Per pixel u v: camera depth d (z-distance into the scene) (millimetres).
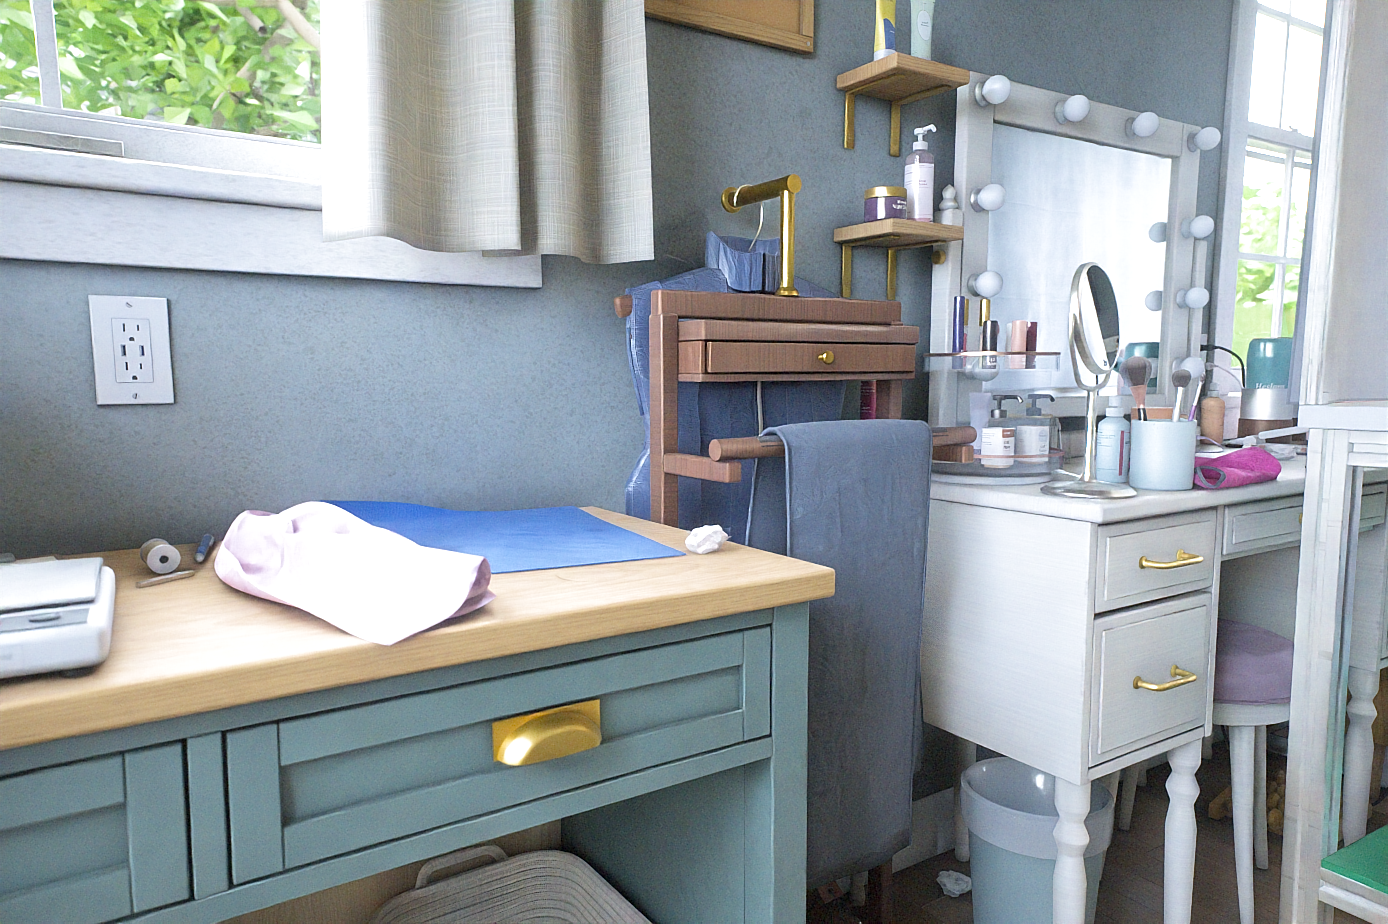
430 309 1177
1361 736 1724
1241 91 2136
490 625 697
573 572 870
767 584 840
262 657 617
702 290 1277
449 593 713
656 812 1080
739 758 863
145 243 990
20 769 560
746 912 939
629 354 1243
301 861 654
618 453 1346
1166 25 1978
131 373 1002
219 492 1064
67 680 576
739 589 823
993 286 1584
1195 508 1319
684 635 816
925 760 1776
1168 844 1418
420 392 1179
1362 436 1259
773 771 889
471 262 1183
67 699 554
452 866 1224
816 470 1109
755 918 927
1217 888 1690
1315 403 1295
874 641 1177
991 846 1425
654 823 1085
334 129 1021
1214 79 2095
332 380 1120
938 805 1789
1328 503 1307
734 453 1061
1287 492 1415
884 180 1583
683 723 826
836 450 1122
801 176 1484
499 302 1226
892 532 1185
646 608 770
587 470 1320
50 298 964
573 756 766
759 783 906
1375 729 2016
